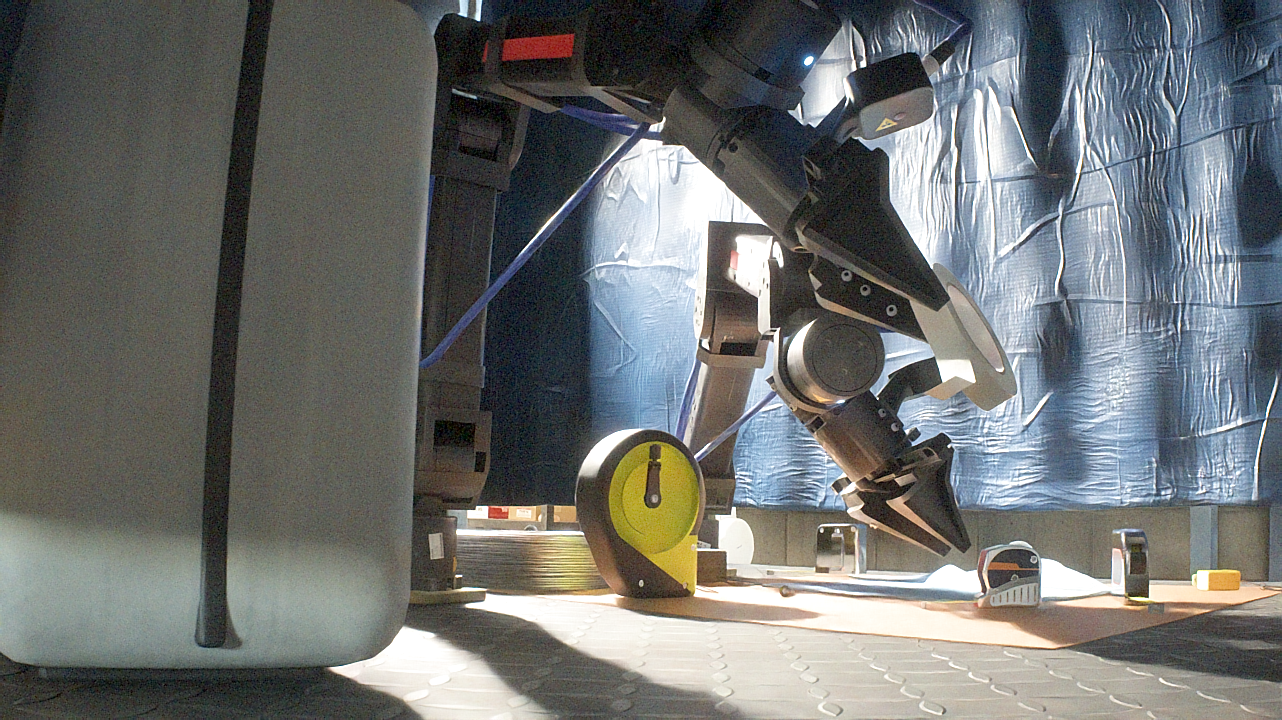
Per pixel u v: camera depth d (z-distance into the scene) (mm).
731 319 1097
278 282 416
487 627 693
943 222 1388
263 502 404
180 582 382
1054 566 1097
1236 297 1099
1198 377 1128
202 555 388
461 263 864
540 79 774
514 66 797
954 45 638
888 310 643
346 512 423
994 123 1341
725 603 910
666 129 667
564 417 1912
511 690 455
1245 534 2825
